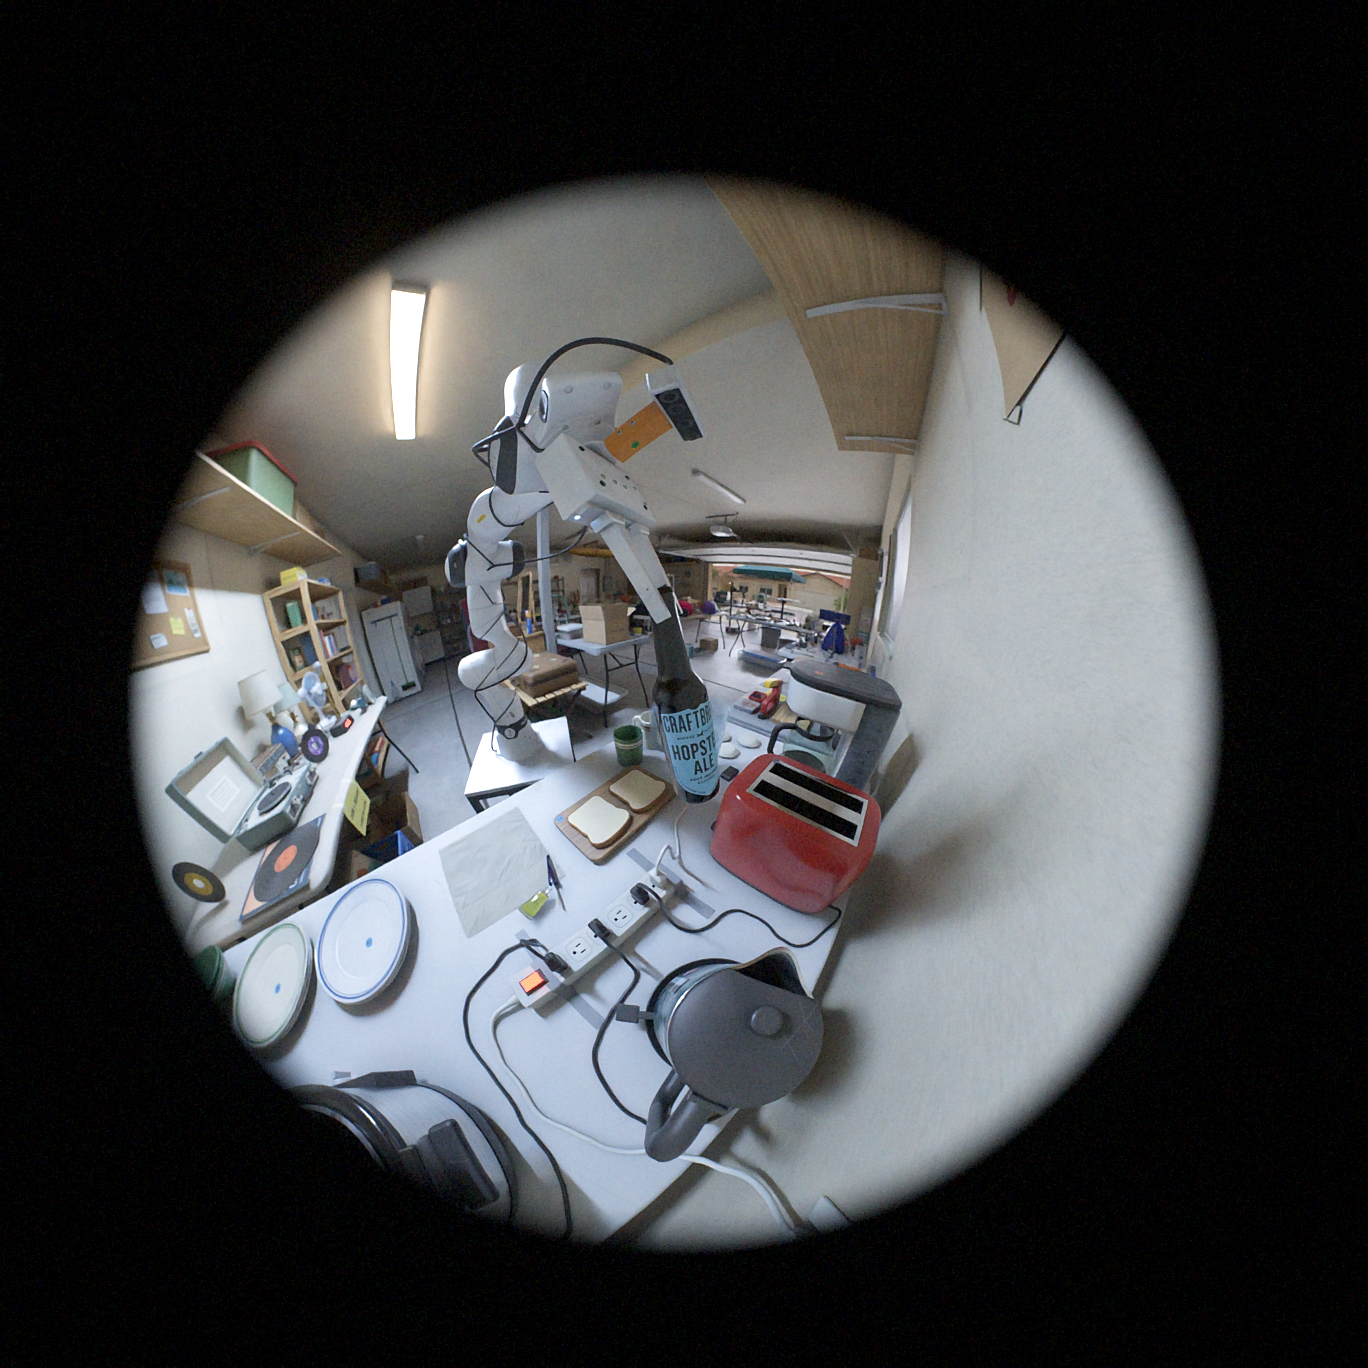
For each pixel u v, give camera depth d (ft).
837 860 0.804
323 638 2.263
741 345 1.075
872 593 10.271
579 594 26.764
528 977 0.601
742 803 1.107
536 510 1.120
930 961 0.311
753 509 10.911
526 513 1.101
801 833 0.917
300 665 1.774
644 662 13.140
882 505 6.071
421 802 3.910
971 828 0.495
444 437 2.228
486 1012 0.430
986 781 0.503
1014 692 0.426
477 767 2.342
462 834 1.352
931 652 1.516
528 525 11.837
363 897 0.574
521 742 2.518
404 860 0.985
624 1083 0.290
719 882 1.281
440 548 10.495
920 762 1.272
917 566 2.130
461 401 1.488
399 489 3.104
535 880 1.187
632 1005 0.580
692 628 23.039
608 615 6.088
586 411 0.353
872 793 2.278
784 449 4.565
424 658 14.562
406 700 8.953
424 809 3.768
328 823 0.866
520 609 7.498
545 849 1.404
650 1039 0.464
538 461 0.401
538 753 2.680
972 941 0.219
